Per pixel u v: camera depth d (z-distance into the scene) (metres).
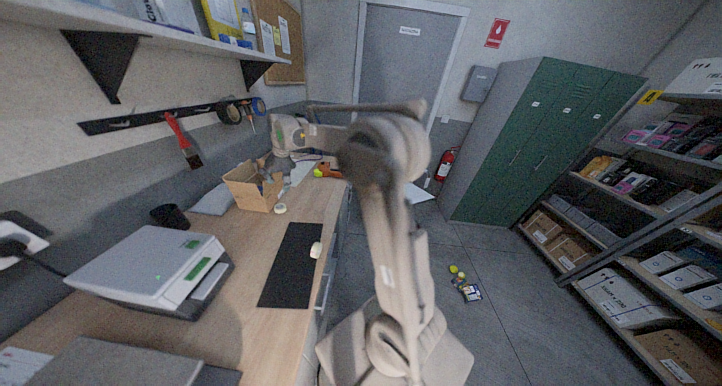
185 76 0.608
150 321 0.376
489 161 1.612
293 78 1.452
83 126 0.385
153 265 0.332
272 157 0.549
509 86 1.379
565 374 1.028
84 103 0.383
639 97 1.185
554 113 1.294
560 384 0.985
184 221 0.595
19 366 0.286
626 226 1.445
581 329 1.267
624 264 1.177
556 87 1.184
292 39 1.318
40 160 0.334
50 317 0.351
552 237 1.749
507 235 2.144
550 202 1.810
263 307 0.435
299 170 1.084
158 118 0.542
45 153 0.339
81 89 0.375
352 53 1.576
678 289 1.009
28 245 0.314
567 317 1.339
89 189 0.413
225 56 0.735
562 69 1.114
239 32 0.758
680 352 0.935
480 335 1.186
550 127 1.362
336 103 1.880
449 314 1.293
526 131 1.404
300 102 1.716
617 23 1.261
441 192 2.472
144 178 0.533
